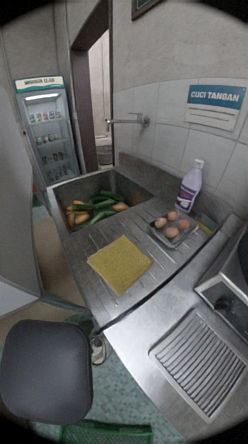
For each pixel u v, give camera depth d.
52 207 0.565
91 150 1.643
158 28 0.209
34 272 0.302
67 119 1.294
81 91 1.039
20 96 0.810
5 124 0.412
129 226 0.482
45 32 0.606
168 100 0.398
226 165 0.357
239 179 0.337
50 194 0.652
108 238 0.439
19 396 0.124
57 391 0.160
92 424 0.284
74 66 0.799
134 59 0.376
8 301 0.197
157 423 0.293
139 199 0.781
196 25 0.139
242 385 0.110
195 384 0.130
